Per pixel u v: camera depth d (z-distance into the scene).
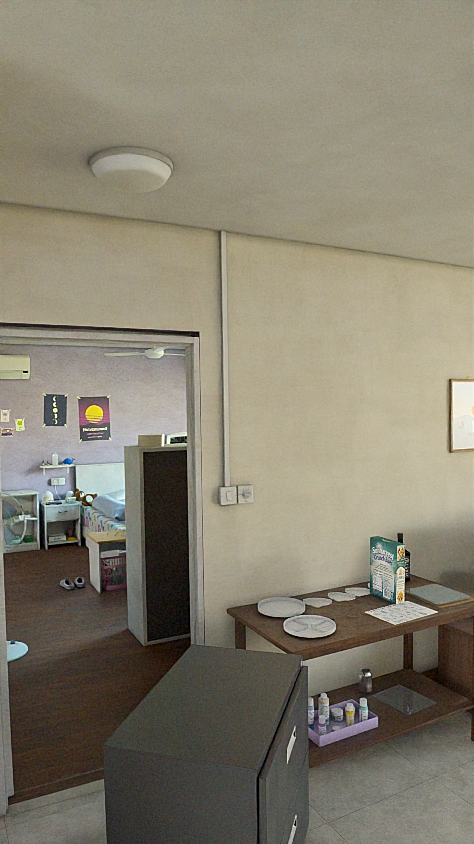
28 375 7.344
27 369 7.288
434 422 3.526
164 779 1.614
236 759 1.587
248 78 1.512
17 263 2.422
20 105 1.619
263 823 1.553
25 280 2.437
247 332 2.928
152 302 2.697
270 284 2.987
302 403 3.083
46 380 7.599
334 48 1.383
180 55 1.404
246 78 1.512
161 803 1.619
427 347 3.495
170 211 2.553
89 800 2.509
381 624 2.612
